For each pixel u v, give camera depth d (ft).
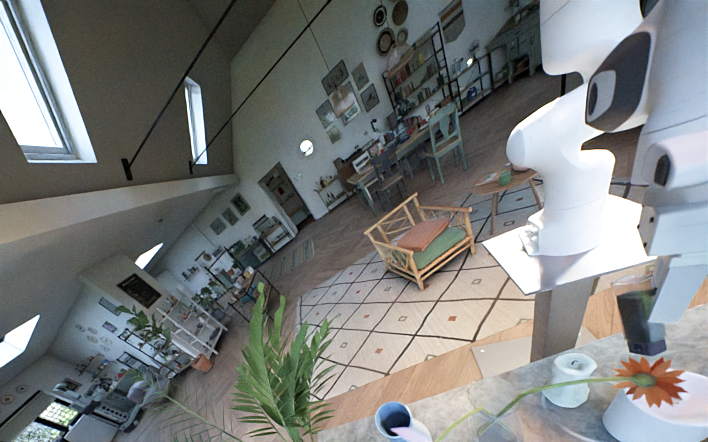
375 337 6.280
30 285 7.217
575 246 1.685
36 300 8.423
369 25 13.277
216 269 25.344
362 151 17.319
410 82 15.044
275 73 14.966
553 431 1.114
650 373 0.587
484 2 12.376
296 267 15.465
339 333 7.470
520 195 6.161
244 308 16.936
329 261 12.369
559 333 2.411
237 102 16.085
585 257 1.644
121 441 15.094
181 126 10.227
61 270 8.226
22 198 4.540
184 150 10.880
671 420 0.700
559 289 2.028
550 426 1.135
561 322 2.296
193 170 12.179
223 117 15.070
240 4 11.056
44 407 14.802
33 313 9.105
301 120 16.795
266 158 18.622
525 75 12.786
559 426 1.111
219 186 14.887
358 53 14.169
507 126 9.673
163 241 19.310
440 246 5.664
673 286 0.616
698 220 0.506
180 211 15.595
